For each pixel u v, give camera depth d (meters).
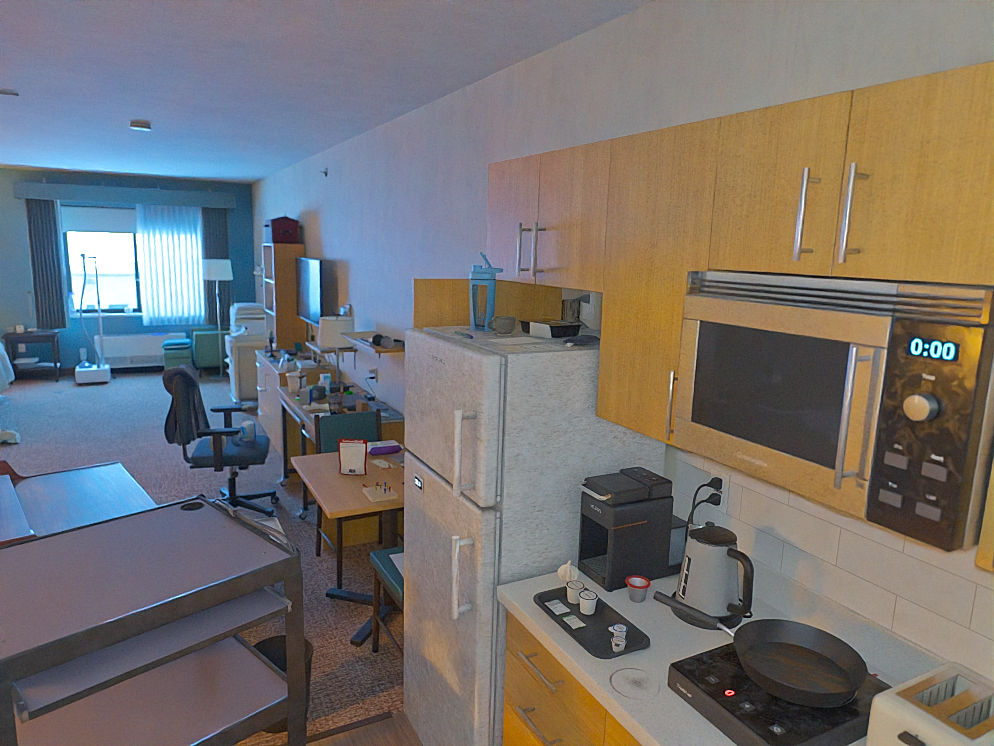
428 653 2.230
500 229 2.347
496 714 1.951
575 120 2.477
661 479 1.874
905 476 1.064
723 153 1.441
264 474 5.323
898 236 1.120
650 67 2.106
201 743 1.565
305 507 4.464
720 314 1.386
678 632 1.653
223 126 4.637
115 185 8.673
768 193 1.344
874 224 1.155
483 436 1.772
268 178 8.222
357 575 3.754
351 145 5.027
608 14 2.204
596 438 1.946
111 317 8.908
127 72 3.178
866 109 1.155
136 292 9.087
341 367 5.666
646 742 1.310
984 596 1.334
